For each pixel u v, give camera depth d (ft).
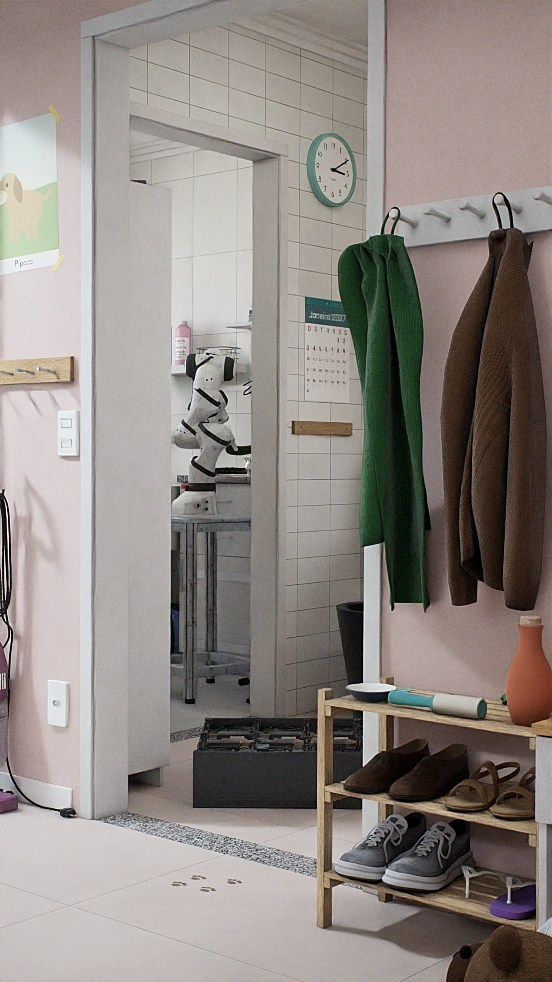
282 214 16.658
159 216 13.189
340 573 17.738
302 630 17.163
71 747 12.332
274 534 16.737
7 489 12.867
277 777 12.558
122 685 12.356
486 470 8.799
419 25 9.778
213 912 9.711
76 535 12.246
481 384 8.887
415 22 9.800
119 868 10.731
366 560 10.111
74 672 12.291
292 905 9.870
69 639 12.329
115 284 12.192
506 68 9.323
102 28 11.869
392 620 10.009
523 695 8.435
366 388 9.543
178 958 8.825
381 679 9.922
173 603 22.709
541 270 9.171
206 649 19.456
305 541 17.173
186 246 22.761
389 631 10.028
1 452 12.916
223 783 12.566
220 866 10.794
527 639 8.500
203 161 22.479
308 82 17.035
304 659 17.205
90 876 10.526
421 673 9.850
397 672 9.987
